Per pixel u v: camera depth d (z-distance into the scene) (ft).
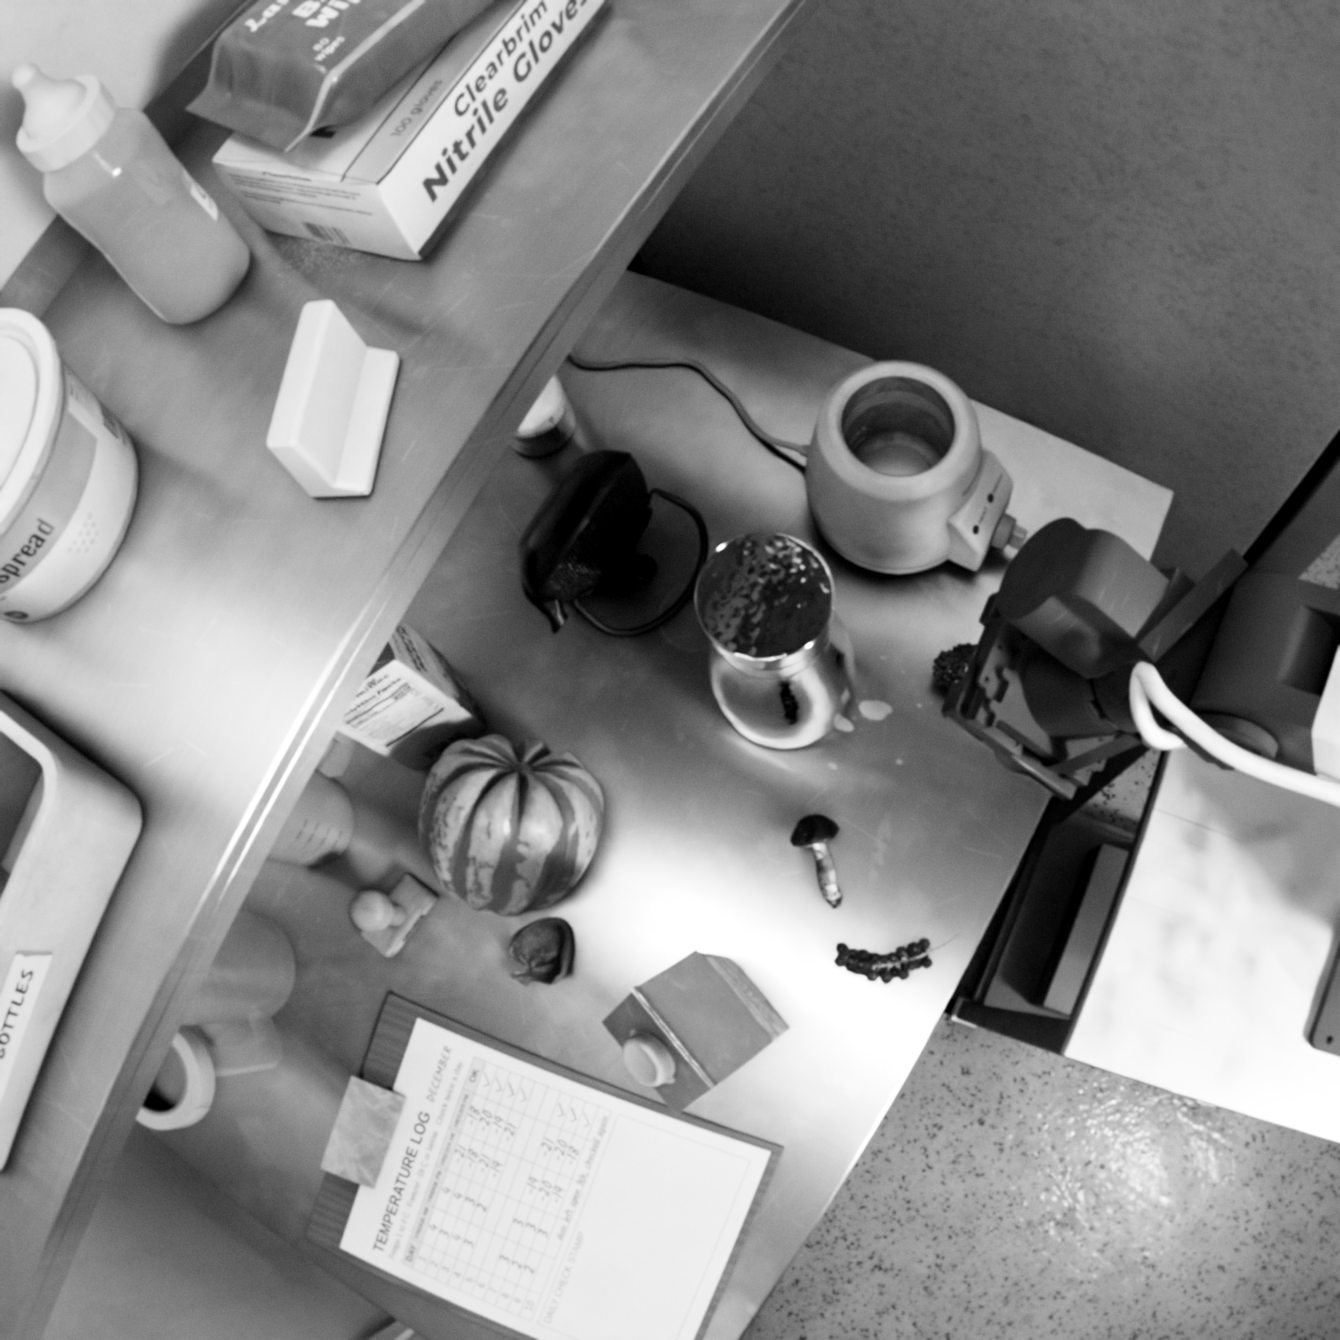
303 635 1.380
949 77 1.972
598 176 1.514
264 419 1.493
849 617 2.695
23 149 1.153
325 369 1.331
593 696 2.752
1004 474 2.511
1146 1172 4.685
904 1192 4.895
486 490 2.969
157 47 1.586
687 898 2.573
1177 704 1.382
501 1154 2.457
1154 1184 4.657
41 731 1.323
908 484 2.319
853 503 2.421
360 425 1.417
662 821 2.635
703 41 1.571
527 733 2.755
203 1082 2.578
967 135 2.119
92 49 1.461
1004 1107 4.931
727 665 2.256
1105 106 1.806
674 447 2.906
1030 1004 4.398
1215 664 1.398
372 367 1.440
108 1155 1.294
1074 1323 4.512
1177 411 2.626
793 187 2.643
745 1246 2.312
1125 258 2.206
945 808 2.526
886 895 2.495
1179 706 1.381
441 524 1.452
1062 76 1.795
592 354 3.035
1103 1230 4.639
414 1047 2.566
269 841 1.398
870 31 1.955
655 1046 1.799
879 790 2.566
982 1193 4.822
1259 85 1.512
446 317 1.483
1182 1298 4.430
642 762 2.684
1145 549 2.608
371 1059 2.577
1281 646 1.325
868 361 2.883
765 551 2.104
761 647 2.053
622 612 2.800
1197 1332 4.347
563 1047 2.521
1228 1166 4.598
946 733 2.575
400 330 1.492
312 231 1.542
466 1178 2.452
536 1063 2.511
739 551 2.113
